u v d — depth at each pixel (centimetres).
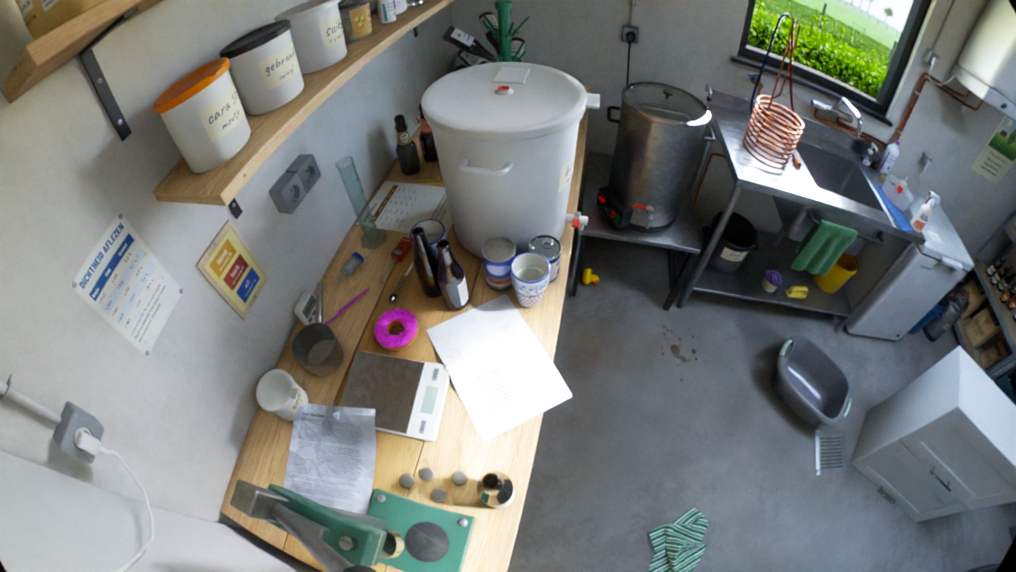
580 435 153.5
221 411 65.2
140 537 26.6
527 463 70.1
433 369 81.5
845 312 157.6
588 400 163.0
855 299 160.9
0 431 15.6
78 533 16.3
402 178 124.9
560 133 71.5
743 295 170.1
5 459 14.4
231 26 49.6
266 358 80.8
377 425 73.5
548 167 77.9
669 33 133.3
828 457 127.5
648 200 143.6
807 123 138.3
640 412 157.6
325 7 53.8
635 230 157.5
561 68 161.4
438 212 113.6
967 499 58.3
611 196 155.3
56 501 17.3
